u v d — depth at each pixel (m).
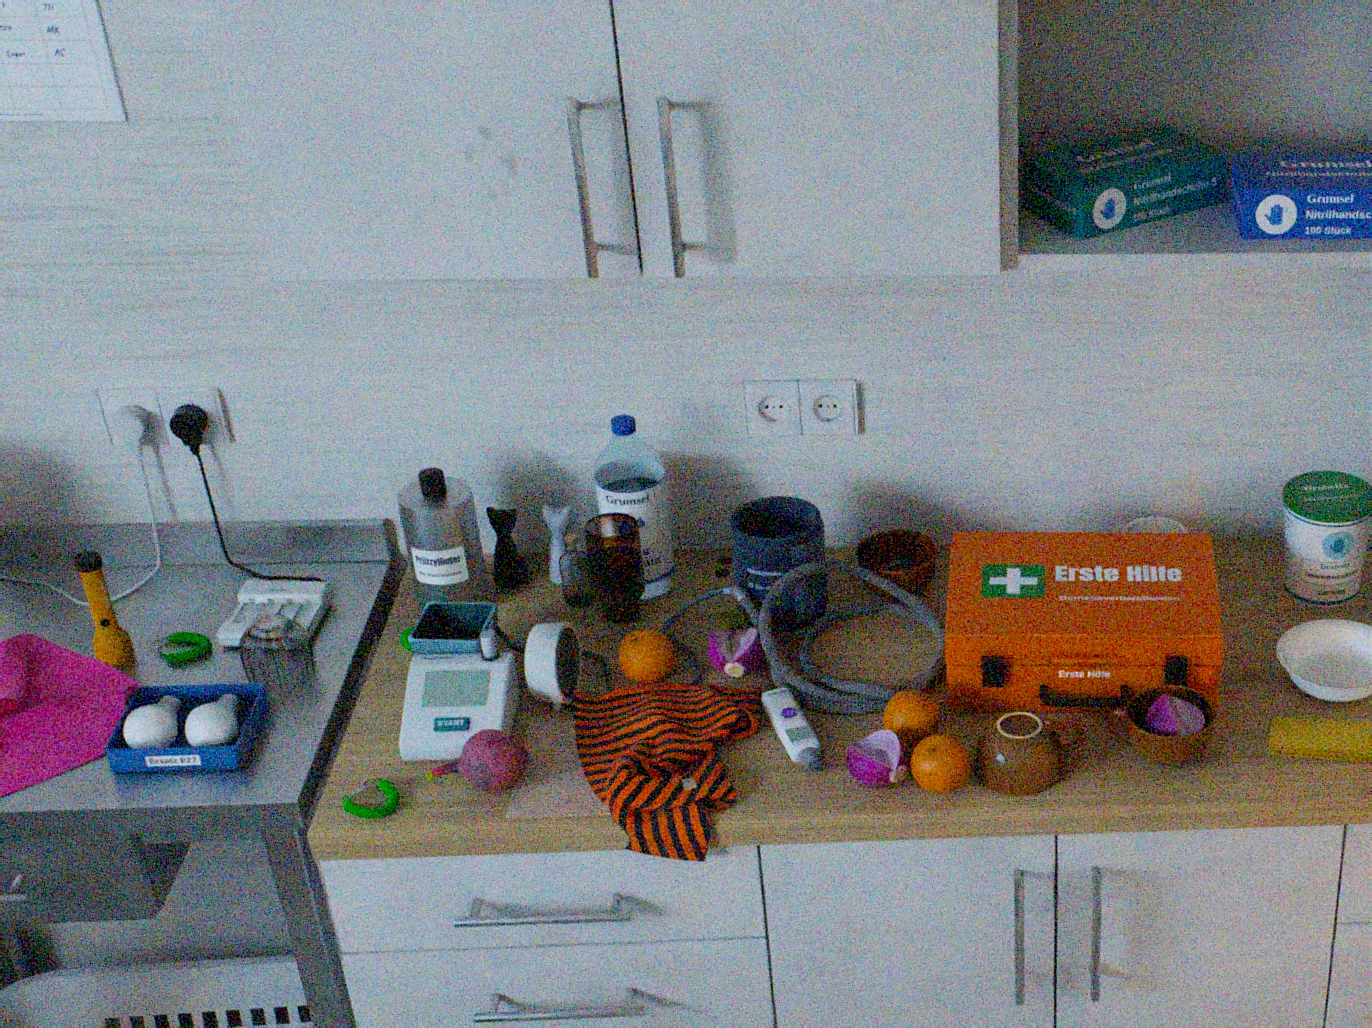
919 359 2.806
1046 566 2.701
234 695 2.560
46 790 2.440
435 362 2.738
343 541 2.853
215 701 2.577
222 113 2.531
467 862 2.451
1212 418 2.901
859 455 2.878
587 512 2.884
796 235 2.344
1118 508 2.966
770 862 2.497
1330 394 2.899
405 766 2.502
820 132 2.281
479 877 2.465
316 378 2.734
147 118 2.525
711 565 2.899
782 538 2.696
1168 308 2.801
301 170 2.247
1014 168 2.348
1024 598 2.636
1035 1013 2.678
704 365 2.779
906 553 2.882
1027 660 2.589
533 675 2.559
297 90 2.199
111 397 2.709
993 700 2.620
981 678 2.600
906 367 2.811
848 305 2.752
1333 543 2.801
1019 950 2.557
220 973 3.114
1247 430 2.917
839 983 2.616
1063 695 2.621
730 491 2.889
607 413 2.804
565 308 2.715
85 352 2.682
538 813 2.434
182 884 3.169
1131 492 2.954
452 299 2.692
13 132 2.518
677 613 2.778
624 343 2.750
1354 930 2.653
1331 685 2.698
